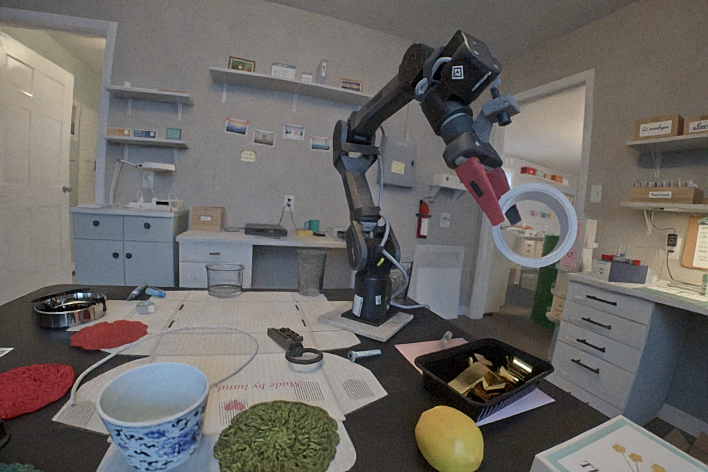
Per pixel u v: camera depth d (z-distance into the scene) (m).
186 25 1.685
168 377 0.235
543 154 5.473
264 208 2.083
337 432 0.261
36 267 1.921
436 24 1.995
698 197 1.113
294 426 0.259
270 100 1.977
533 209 6.642
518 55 2.234
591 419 0.292
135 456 0.168
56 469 0.169
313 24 1.986
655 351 1.053
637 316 1.008
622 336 1.056
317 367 0.384
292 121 2.057
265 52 1.904
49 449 0.183
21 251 1.770
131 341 0.367
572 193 7.165
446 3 1.741
